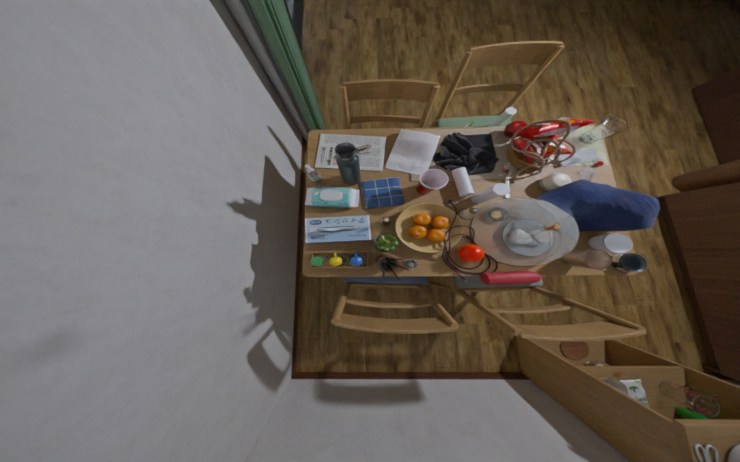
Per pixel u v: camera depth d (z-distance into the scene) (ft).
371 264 2.323
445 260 2.317
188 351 1.712
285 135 3.928
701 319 4.144
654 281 4.377
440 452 2.541
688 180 4.540
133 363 1.309
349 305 4.396
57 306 0.992
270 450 2.585
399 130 2.648
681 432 1.987
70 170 1.045
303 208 4.838
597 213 2.090
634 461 2.364
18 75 0.892
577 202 2.065
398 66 5.573
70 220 1.041
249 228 2.647
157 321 1.463
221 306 2.110
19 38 0.897
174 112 1.627
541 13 5.837
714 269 3.868
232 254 2.300
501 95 5.337
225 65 2.244
